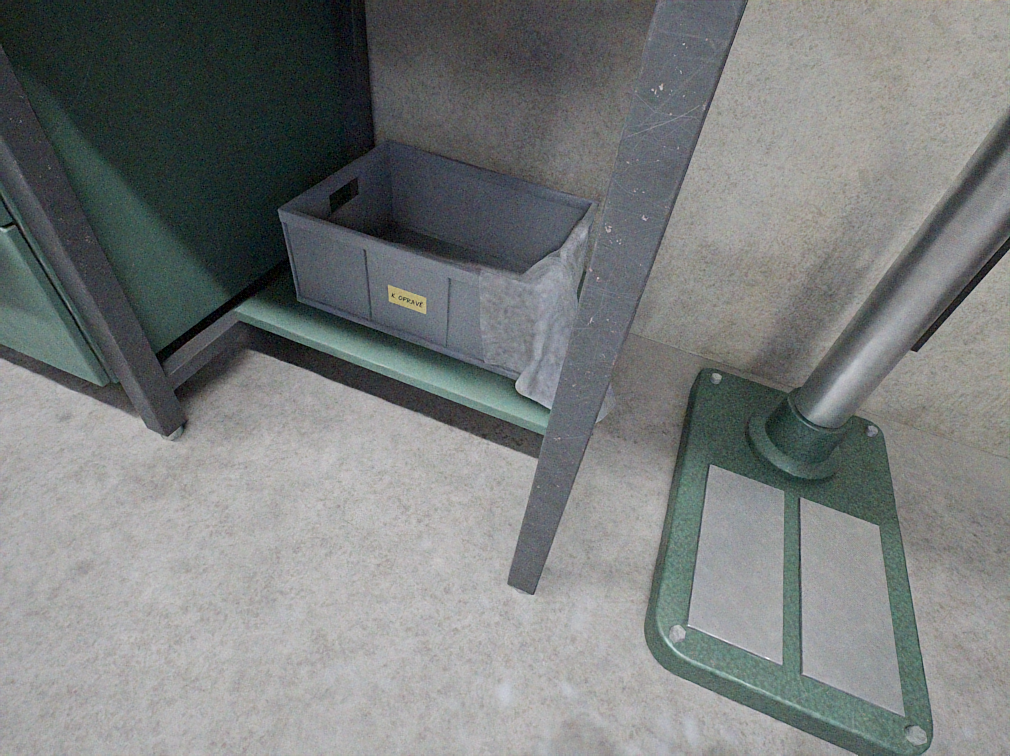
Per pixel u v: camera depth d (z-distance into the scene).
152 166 0.677
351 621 0.672
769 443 0.868
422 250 0.966
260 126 0.820
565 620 0.706
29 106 0.498
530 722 0.620
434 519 0.784
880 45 0.707
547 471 0.516
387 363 0.799
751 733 0.641
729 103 0.811
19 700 0.574
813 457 0.836
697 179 0.899
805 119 0.790
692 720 0.642
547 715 0.627
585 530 0.803
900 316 0.662
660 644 0.660
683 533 0.757
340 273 0.790
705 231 0.951
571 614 0.713
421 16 0.888
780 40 0.741
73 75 0.560
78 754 0.549
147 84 0.636
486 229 0.985
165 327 0.780
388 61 0.957
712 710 0.653
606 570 0.763
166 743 0.564
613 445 0.925
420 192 0.984
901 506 0.912
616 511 0.833
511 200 0.928
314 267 0.802
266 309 0.849
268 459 0.820
